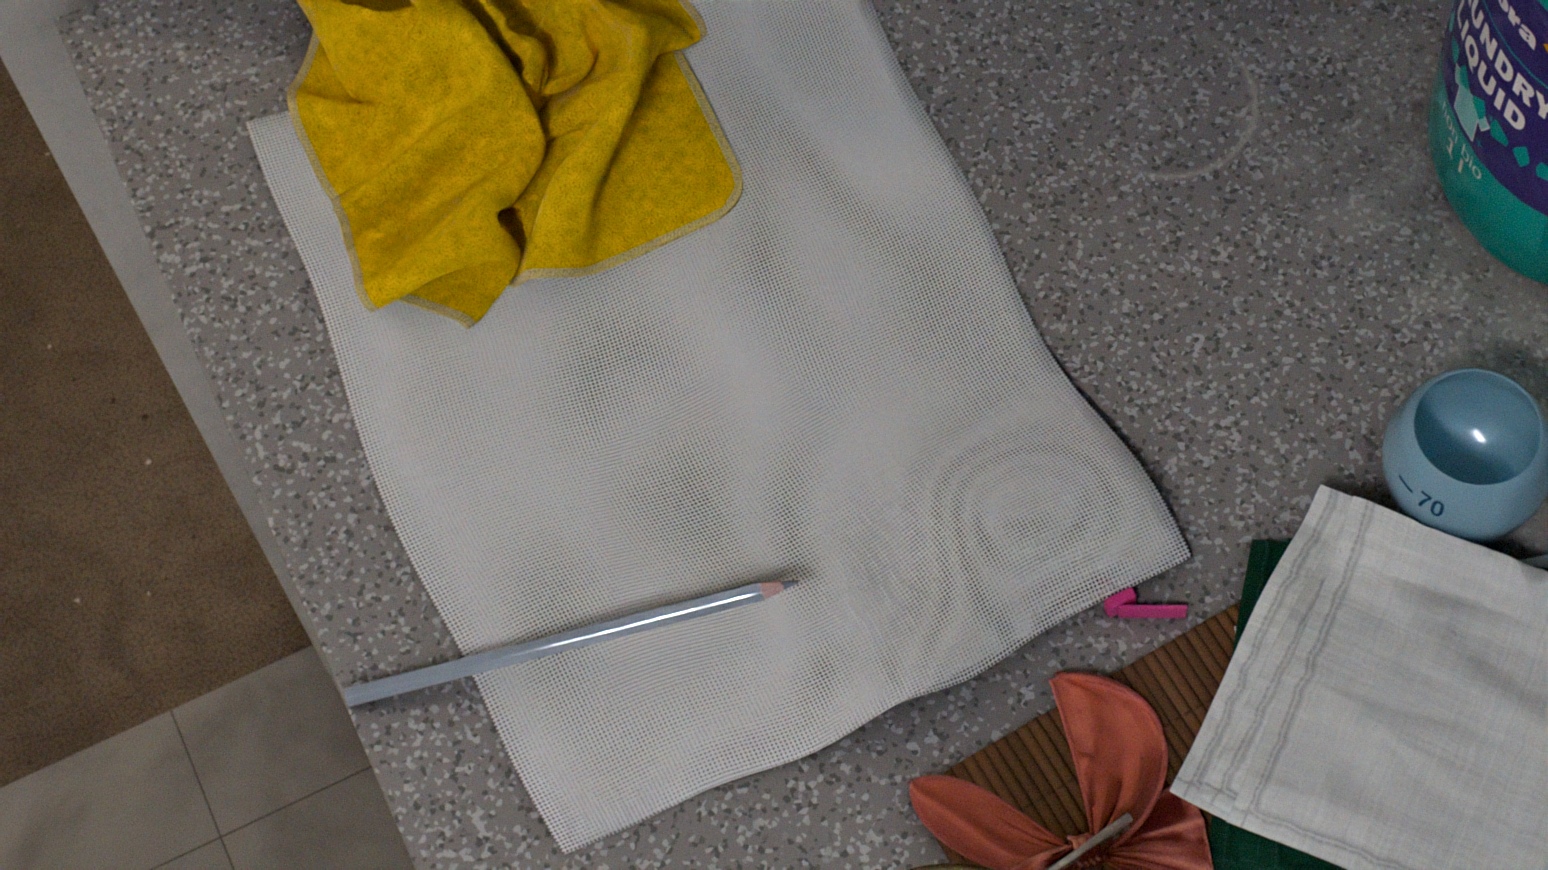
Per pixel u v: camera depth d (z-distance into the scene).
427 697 1.081
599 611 1.098
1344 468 1.129
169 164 1.198
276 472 1.127
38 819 1.994
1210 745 1.062
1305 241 1.181
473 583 1.103
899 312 1.162
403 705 1.079
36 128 2.278
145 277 1.446
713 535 1.114
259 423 1.138
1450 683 1.065
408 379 1.147
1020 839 1.047
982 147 1.203
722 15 1.235
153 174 1.196
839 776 1.065
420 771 1.066
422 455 1.130
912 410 1.139
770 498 1.121
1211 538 1.114
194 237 1.181
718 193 1.185
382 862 1.979
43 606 2.074
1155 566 1.102
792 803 1.060
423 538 1.113
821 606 1.097
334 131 1.191
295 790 2.005
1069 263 1.175
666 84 1.215
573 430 1.136
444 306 1.154
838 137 1.204
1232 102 1.215
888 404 1.142
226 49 1.227
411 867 1.978
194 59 1.224
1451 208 1.189
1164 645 1.087
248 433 1.136
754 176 1.193
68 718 2.031
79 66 1.223
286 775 2.011
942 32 1.232
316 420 1.139
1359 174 1.197
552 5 1.209
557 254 1.156
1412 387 1.147
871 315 1.162
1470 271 1.174
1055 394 1.139
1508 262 1.164
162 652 2.056
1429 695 1.062
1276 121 1.210
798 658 1.089
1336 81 1.220
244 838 1.988
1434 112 1.178
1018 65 1.224
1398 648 1.071
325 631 1.094
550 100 1.207
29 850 1.983
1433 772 1.045
